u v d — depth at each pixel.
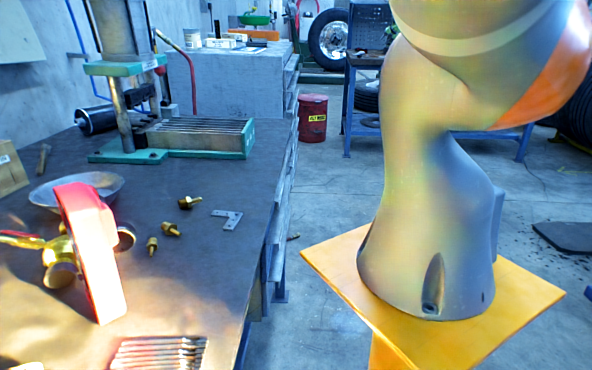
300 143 3.545
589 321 1.645
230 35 2.366
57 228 0.667
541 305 0.599
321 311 1.610
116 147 0.978
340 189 2.673
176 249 0.616
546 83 0.388
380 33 3.422
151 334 0.462
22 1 1.076
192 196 0.782
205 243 0.632
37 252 0.607
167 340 0.445
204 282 0.546
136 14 0.874
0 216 0.702
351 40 3.424
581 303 1.732
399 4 0.289
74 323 0.479
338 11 5.893
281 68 1.850
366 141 3.646
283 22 8.115
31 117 1.074
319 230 2.177
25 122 1.056
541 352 1.480
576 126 3.222
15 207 0.730
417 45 0.330
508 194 2.676
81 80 1.271
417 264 0.553
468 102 0.444
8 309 0.507
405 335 0.533
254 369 1.356
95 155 0.921
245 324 1.266
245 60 1.838
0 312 0.504
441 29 0.278
